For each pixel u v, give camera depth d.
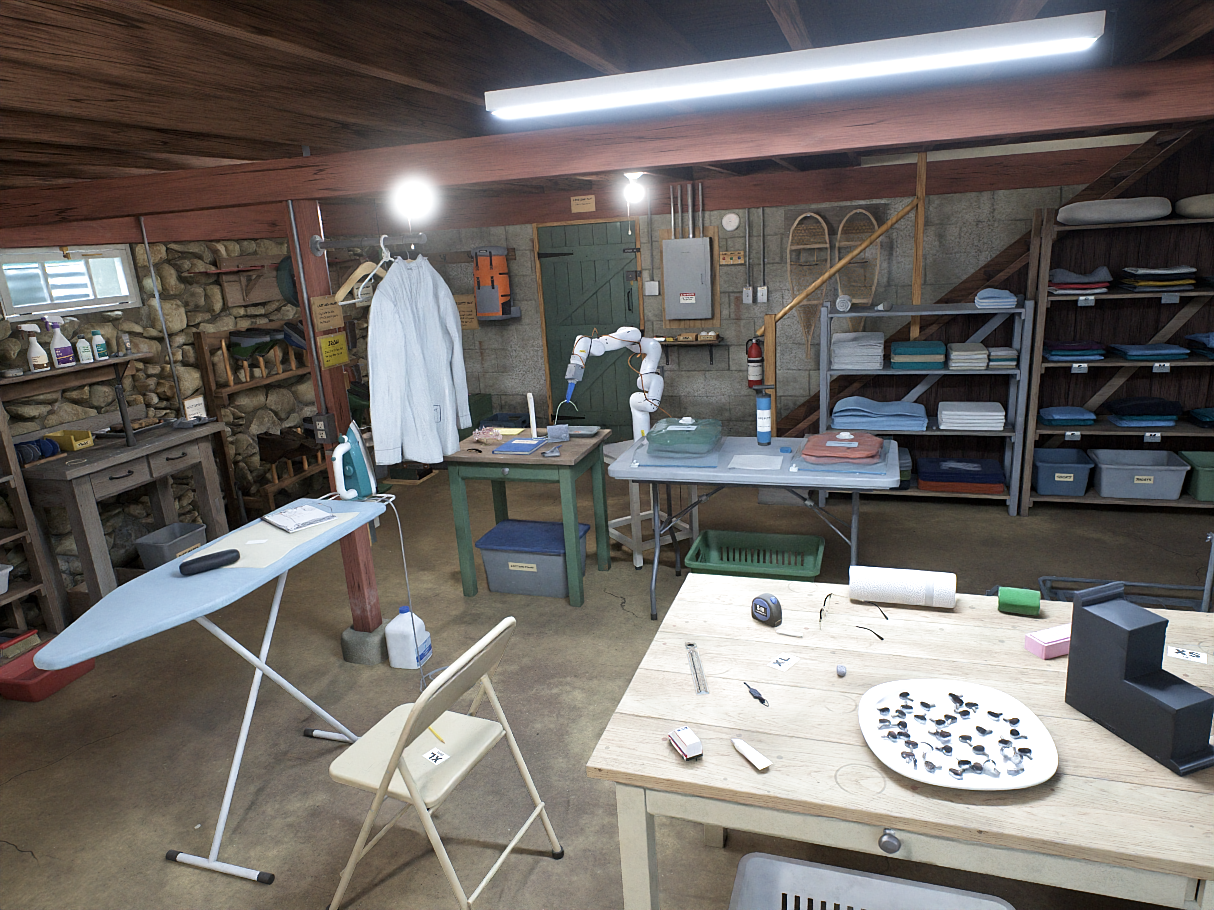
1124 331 4.531
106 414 4.219
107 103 1.883
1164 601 3.489
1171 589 3.626
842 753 1.404
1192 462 4.346
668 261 6.020
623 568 4.238
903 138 2.259
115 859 2.399
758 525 4.718
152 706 3.213
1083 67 2.620
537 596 3.974
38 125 2.129
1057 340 4.650
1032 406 4.407
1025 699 1.523
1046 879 1.245
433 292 3.037
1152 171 4.280
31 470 3.526
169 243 4.684
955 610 1.880
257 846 2.414
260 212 5.264
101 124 2.301
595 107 2.737
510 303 6.428
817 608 1.933
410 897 2.188
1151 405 4.311
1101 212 4.078
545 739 2.838
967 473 4.655
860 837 1.329
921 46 1.566
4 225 3.421
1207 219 3.922
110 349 4.267
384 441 2.828
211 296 4.931
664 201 6.016
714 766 1.392
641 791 1.444
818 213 5.664
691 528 4.337
